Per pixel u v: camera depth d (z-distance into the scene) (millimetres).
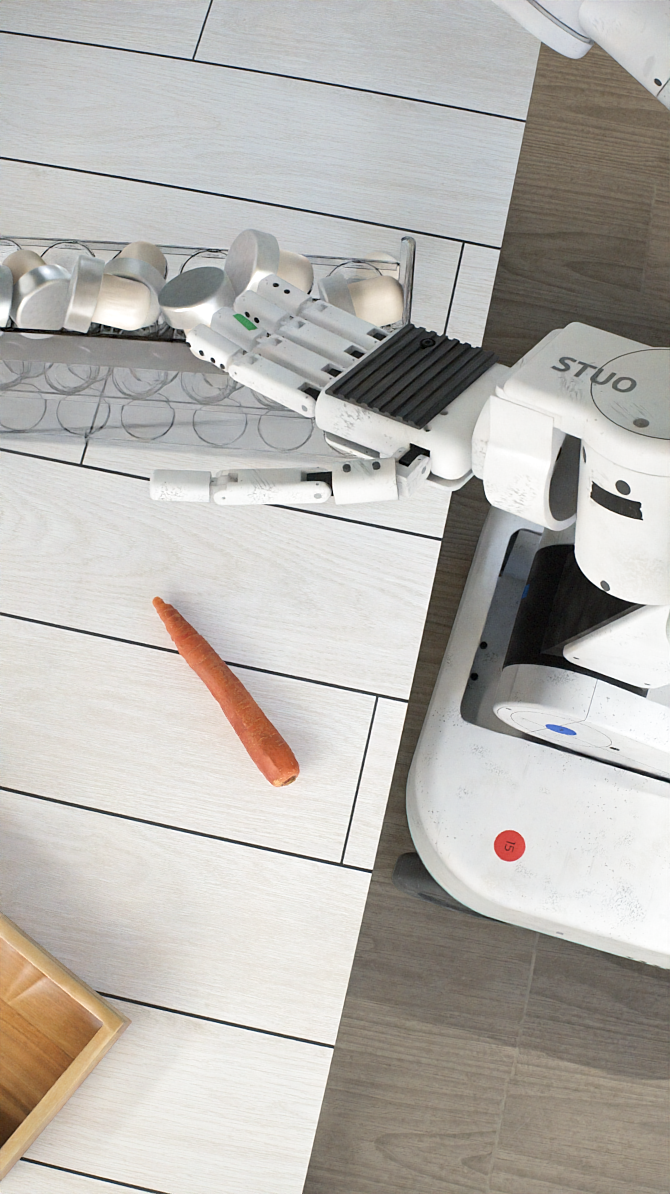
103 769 1063
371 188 1192
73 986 971
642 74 889
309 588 1100
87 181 1194
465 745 1412
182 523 1113
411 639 1090
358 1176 1656
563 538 1354
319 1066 1007
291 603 1097
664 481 642
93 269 914
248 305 803
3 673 1082
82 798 1057
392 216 1185
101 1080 1003
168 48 1230
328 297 937
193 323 935
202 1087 1002
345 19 1238
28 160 1200
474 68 1225
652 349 681
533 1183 1653
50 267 950
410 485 710
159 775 1062
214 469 1125
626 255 1976
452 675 1434
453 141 1205
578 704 1291
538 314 1951
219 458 1128
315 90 1218
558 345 688
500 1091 1683
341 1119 1674
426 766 1411
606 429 641
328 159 1199
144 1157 989
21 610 1095
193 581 1101
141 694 1078
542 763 1408
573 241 1981
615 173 2011
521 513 714
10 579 1101
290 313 815
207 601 1097
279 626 1092
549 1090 1683
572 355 681
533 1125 1672
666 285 1964
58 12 1241
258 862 1045
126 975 1023
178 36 1233
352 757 1066
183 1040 1011
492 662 1599
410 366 751
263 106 1214
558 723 1332
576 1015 1707
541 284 1963
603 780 1403
